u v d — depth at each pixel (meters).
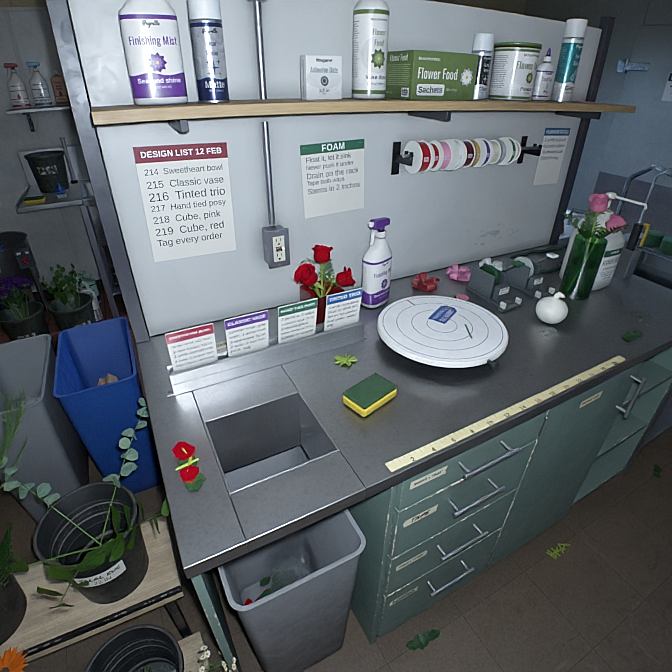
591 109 1.252
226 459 0.940
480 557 1.300
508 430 0.939
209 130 0.963
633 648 1.249
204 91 0.823
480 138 1.288
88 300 2.672
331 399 0.929
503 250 1.678
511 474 1.078
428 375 1.005
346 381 0.983
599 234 1.234
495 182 1.479
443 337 1.058
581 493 1.648
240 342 0.954
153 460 1.710
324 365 1.036
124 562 0.984
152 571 1.110
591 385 1.005
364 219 1.290
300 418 0.982
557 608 1.369
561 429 1.099
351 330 1.095
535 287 1.376
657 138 3.245
